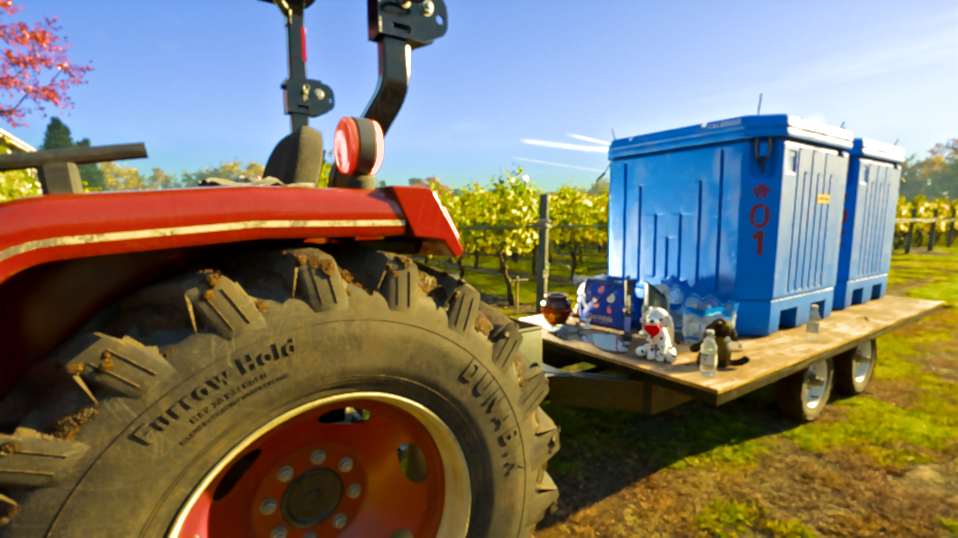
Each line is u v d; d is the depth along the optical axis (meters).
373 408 1.071
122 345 0.704
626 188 3.269
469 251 7.795
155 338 0.746
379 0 1.170
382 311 0.939
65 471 0.680
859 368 3.435
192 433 0.767
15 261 0.651
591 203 8.968
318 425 1.045
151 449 0.735
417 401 1.030
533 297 7.638
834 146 2.916
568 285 9.090
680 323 2.822
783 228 2.643
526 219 6.433
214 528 0.935
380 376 0.959
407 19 1.217
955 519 1.954
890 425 2.847
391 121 1.252
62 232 0.677
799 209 2.734
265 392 0.828
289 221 0.852
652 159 3.066
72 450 0.682
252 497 1.041
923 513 1.991
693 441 2.651
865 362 3.307
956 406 3.112
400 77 1.234
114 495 0.713
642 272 3.206
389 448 1.160
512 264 13.674
